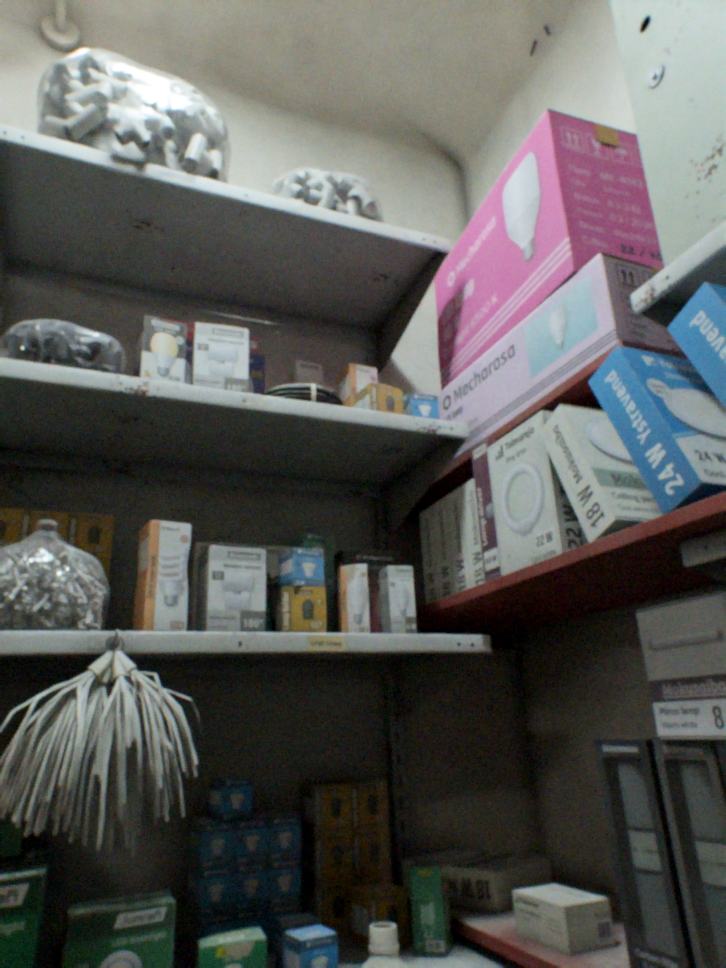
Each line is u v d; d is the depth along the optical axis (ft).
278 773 4.299
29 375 3.274
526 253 3.978
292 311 5.308
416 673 4.456
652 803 2.792
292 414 3.734
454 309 4.800
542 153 3.905
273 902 3.654
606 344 3.286
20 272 4.663
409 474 4.811
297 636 3.342
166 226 4.386
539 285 3.818
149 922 2.863
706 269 2.890
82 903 2.980
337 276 4.925
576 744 4.539
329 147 6.185
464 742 4.823
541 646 4.955
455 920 3.610
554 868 4.648
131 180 4.024
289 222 4.392
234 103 5.935
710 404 2.839
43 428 3.984
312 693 4.537
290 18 5.586
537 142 3.960
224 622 3.353
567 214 3.665
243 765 4.239
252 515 4.784
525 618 4.481
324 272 4.877
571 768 4.566
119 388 3.417
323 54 5.880
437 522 4.436
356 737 4.552
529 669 5.062
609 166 3.934
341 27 5.670
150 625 3.220
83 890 3.748
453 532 4.233
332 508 5.032
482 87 6.091
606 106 4.837
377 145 6.419
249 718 4.340
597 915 3.108
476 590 3.679
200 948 2.896
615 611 4.309
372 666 4.677
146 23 5.588
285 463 4.648
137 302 4.988
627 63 3.442
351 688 4.646
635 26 3.417
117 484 4.508
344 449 4.459
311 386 3.852
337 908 3.887
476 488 3.957
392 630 3.673
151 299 4.959
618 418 2.856
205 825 3.649
